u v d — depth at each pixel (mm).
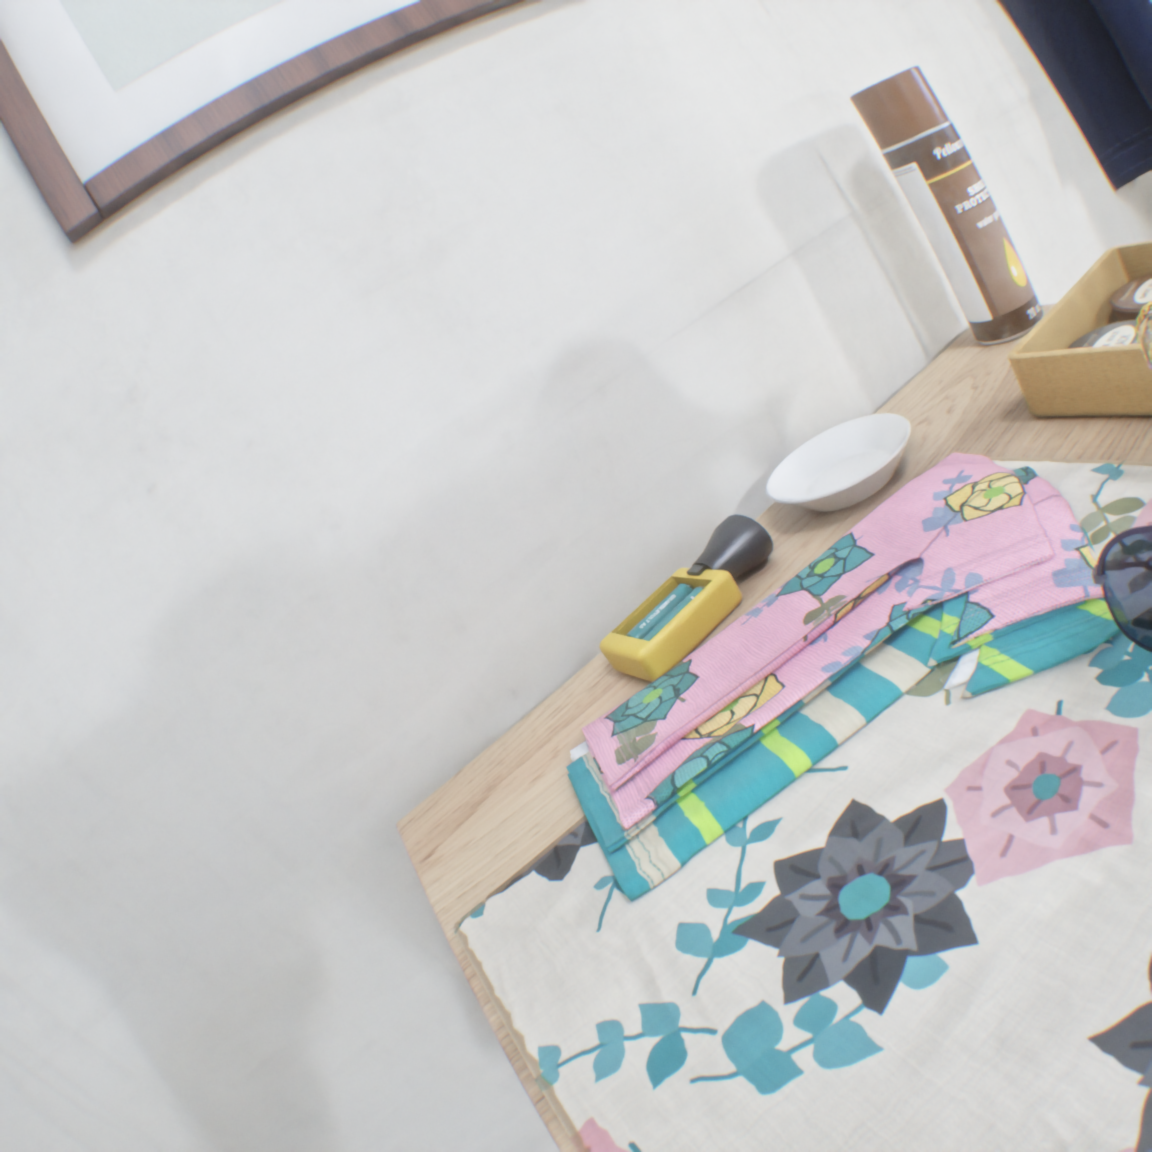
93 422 386
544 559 513
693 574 470
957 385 539
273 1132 471
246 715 445
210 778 438
